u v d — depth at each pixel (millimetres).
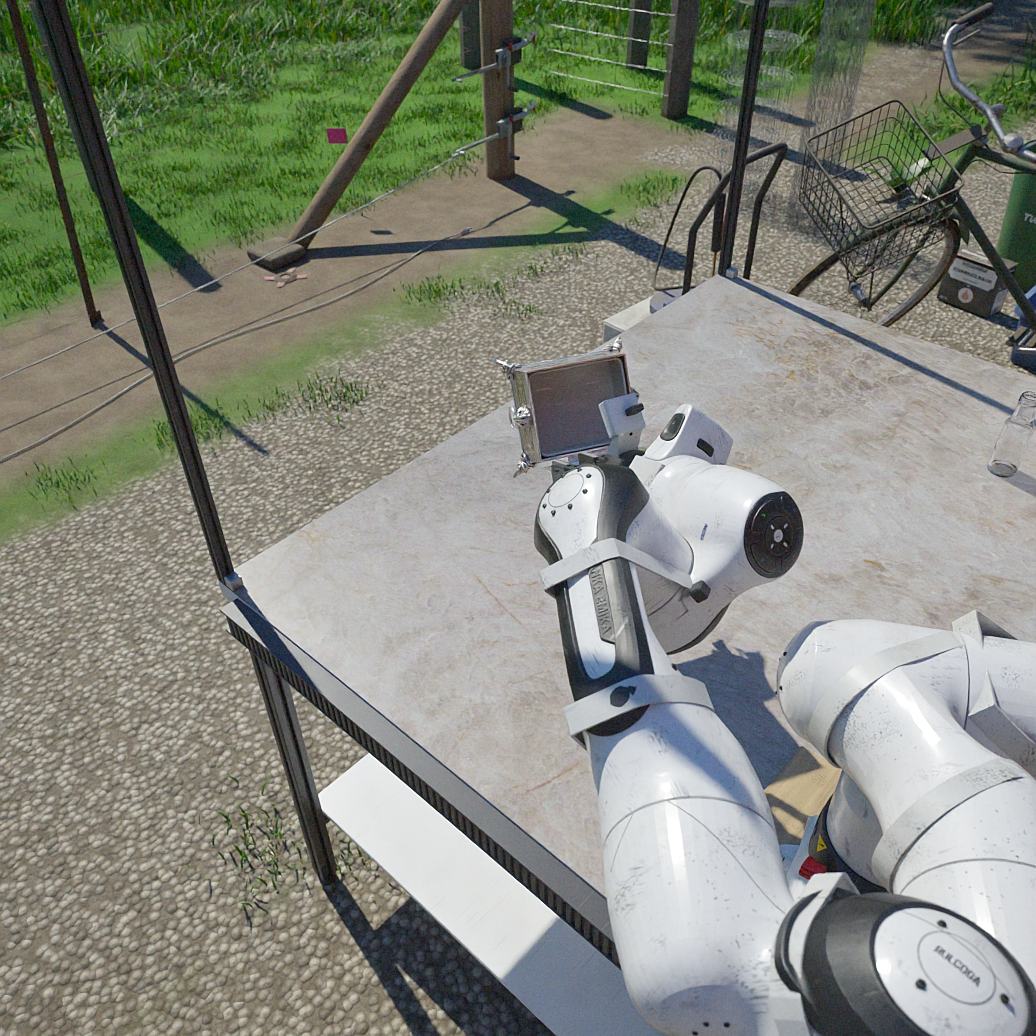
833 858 865
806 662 736
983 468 1537
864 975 445
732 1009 504
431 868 1672
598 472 752
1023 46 5624
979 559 1376
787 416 1658
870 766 683
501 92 4429
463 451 1598
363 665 1244
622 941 543
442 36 4110
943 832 598
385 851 1699
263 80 5902
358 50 6324
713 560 763
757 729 1156
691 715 613
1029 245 3585
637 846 562
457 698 1200
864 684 703
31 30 6659
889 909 472
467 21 5939
